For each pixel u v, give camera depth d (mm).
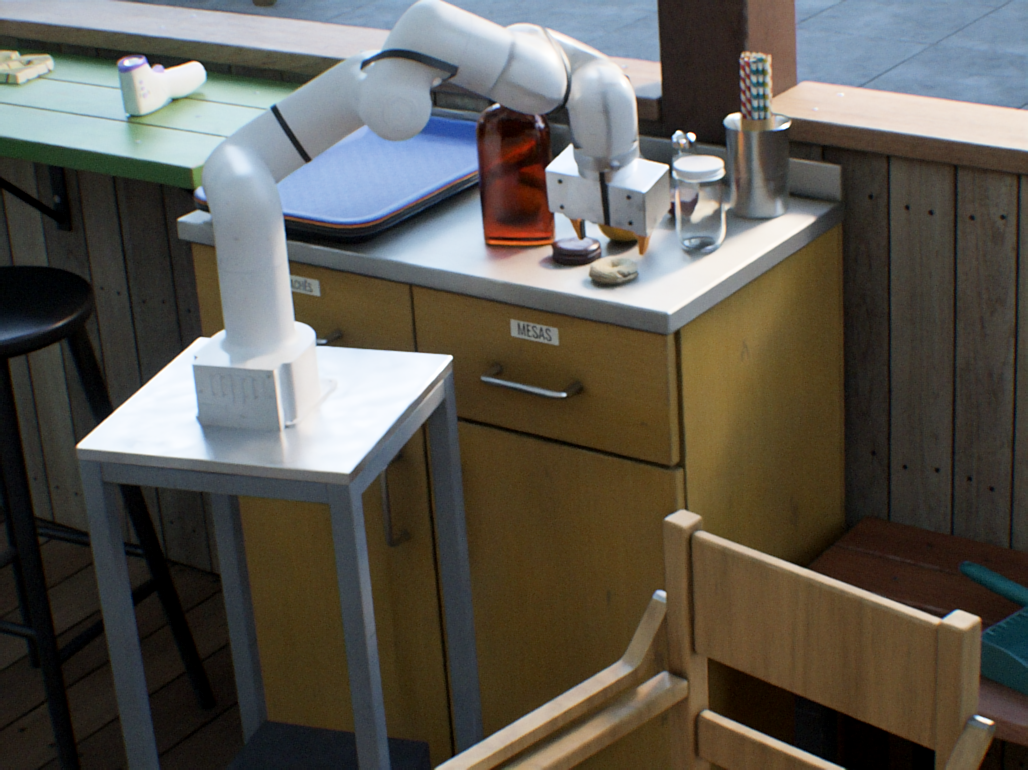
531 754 2100
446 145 3223
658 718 2899
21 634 3292
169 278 3819
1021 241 2865
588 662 2934
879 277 3010
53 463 4191
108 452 2545
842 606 2034
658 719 2899
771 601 2098
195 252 3084
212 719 3597
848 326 3067
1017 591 2783
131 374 3965
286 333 2588
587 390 2769
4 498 3582
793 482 2999
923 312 2988
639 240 2685
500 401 2858
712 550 2134
